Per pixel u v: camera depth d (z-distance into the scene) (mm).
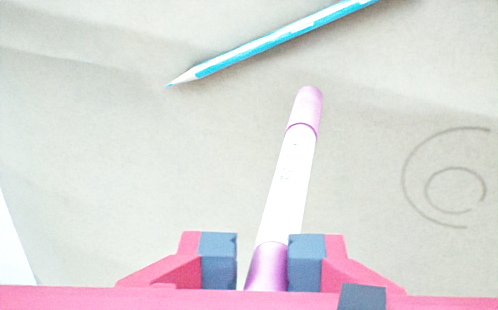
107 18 377
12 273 805
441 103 369
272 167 407
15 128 429
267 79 379
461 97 365
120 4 372
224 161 411
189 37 375
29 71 403
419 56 358
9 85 410
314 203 415
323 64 369
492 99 363
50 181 441
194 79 381
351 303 133
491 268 416
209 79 385
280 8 358
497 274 418
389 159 391
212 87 387
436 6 344
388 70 365
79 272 477
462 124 373
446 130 376
